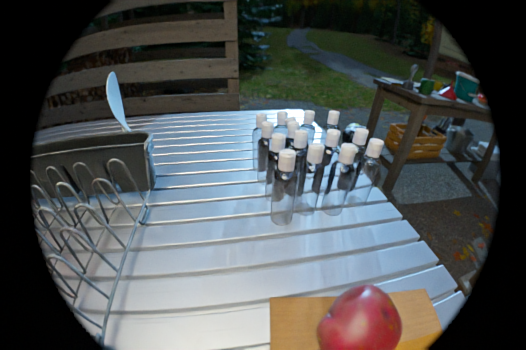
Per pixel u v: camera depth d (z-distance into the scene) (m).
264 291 0.248
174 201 0.377
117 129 0.658
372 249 0.310
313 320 0.217
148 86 3.414
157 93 4.278
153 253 0.285
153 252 0.286
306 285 0.255
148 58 3.153
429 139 1.560
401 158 1.486
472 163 1.993
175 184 0.419
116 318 0.208
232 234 0.319
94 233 0.306
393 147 1.761
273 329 0.209
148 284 0.247
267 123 0.355
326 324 0.170
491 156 1.614
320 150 0.288
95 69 1.350
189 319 0.217
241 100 3.814
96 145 0.354
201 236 0.314
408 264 0.277
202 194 0.396
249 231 0.325
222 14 2.936
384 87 1.607
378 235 0.323
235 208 0.367
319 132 0.668
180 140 0.589
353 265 0.279
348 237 0.319
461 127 1.811
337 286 0.255
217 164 0.487
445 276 0.257
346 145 0.307
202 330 0.208
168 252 0.288
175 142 0.578
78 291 0.224
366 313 0.162
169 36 1.317
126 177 0.349
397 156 1.513
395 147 1.736
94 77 1.381
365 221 0.348
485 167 1.689
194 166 0.477
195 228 0.327
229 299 0.239
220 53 3.273
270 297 0.238
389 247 0.317
